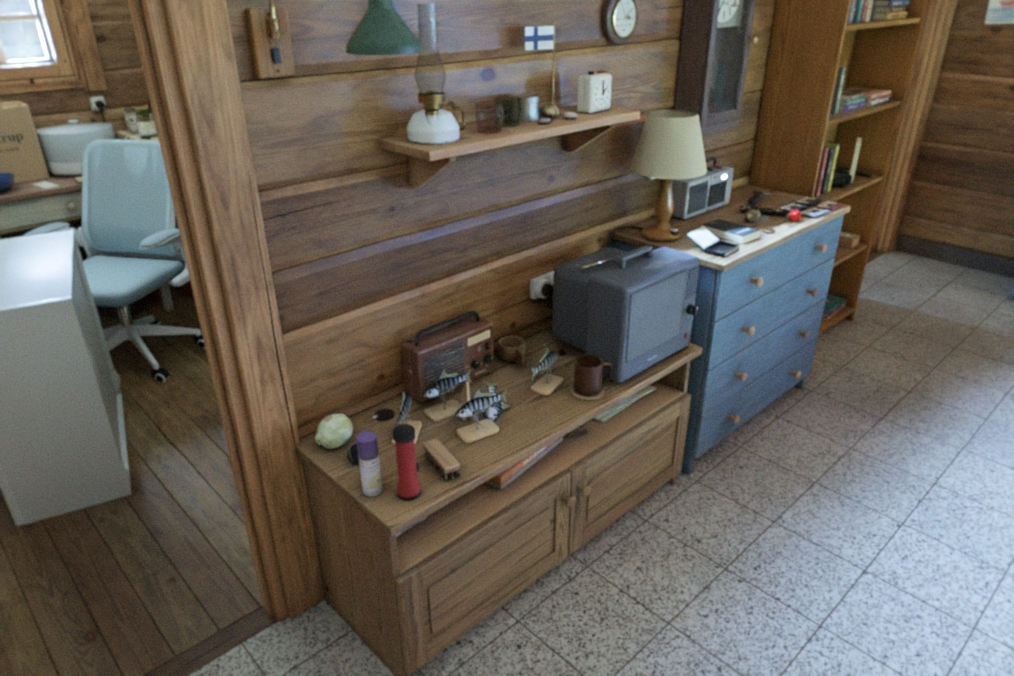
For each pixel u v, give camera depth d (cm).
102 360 284.7
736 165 295.8
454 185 193.8
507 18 187.9
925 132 437.5
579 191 231.9
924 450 272.7
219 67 139.8
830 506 244.1
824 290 288.4
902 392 310.9
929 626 198.8
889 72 325.3
